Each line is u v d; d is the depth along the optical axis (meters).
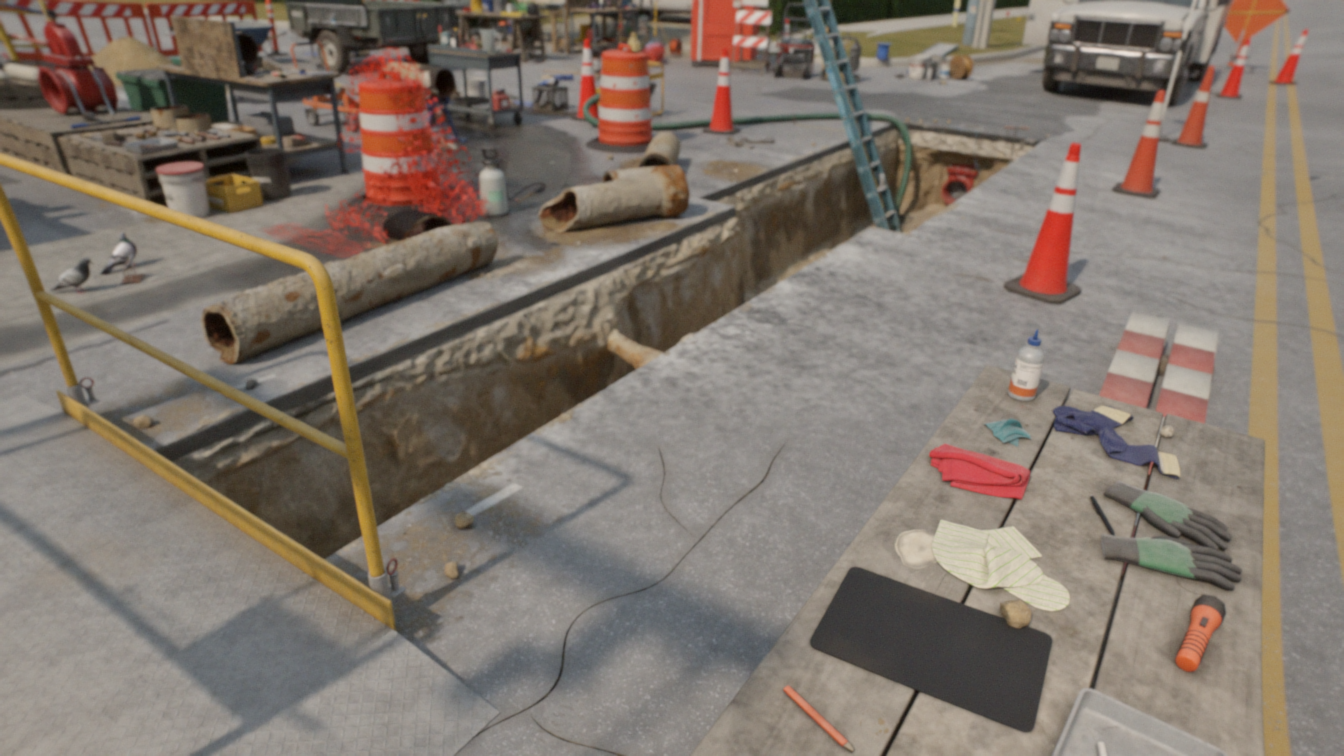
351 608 2.422
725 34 14.981
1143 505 1.679
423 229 5.915
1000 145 9.937
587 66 9.826
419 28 13.260
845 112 9.264
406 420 4.272
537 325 4.919
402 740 2.065
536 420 5.094
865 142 9.695
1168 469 1.818
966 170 10.454
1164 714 1.229
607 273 5.498
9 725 2.040
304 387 3.783
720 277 6.692
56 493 2.879
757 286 7.994
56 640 2.272
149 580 2.495
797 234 8.656
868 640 1.354
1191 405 3.470
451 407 4.496
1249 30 17.902
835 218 9.384
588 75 9.863
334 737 2.043
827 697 1.252
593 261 5.432
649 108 8.569
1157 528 1.640
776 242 8.324
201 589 2.469
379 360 4.103
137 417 3.393
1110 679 1.291
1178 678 1.293
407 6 14.249
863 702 1.245
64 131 6.677
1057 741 1.185
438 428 4.477
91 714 2.056
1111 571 1.529
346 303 4.326
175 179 5.851
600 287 5.372
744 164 8.131
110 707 2.074
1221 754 1.125
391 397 4.167
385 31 12.767
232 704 2.093
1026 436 1.954
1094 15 12.293
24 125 6.804
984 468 1.782
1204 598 1.398
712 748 1.166
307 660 2.237
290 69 7.222
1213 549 1.547
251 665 2.212
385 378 4.127
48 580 2.484
